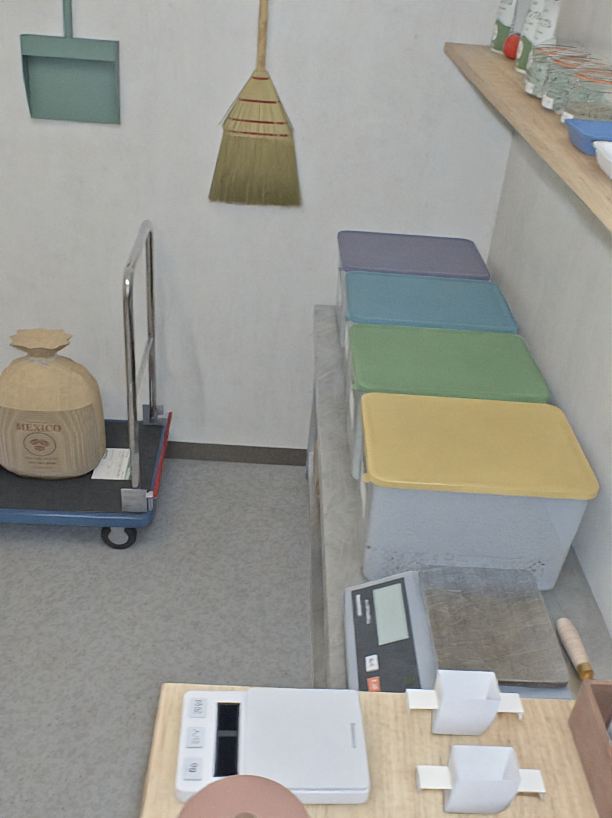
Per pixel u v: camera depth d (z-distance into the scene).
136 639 2.056
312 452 2.610
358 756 0.827
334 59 2.060
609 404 1.452
